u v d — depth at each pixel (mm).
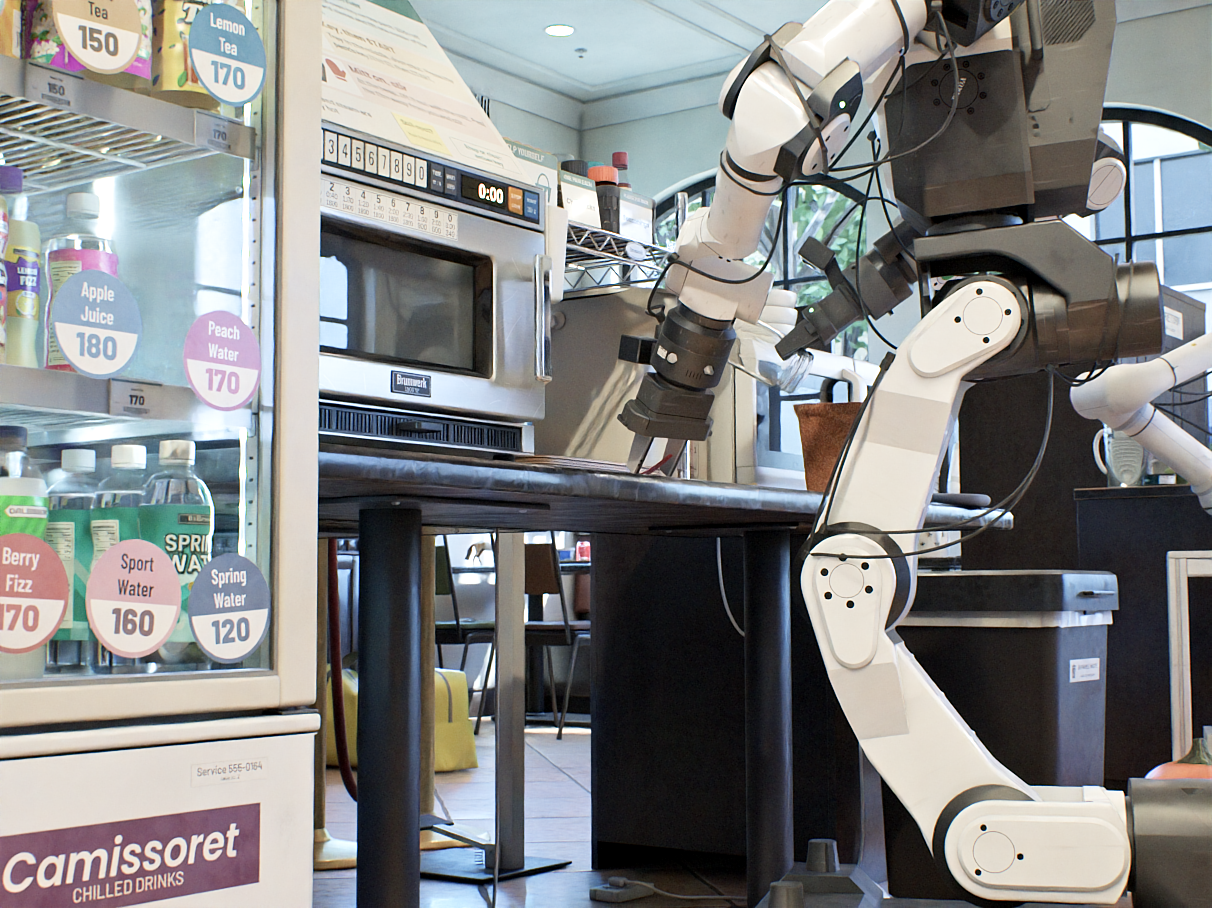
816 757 3355
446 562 7454
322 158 1744
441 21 7883
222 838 1453
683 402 2096
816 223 11889
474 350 1965
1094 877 1941
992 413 5250
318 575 3817
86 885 1340
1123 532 4577
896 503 2074
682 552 3566
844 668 2034
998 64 2013
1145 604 4531
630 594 3636
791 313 3041
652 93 8940
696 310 2043
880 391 2061
